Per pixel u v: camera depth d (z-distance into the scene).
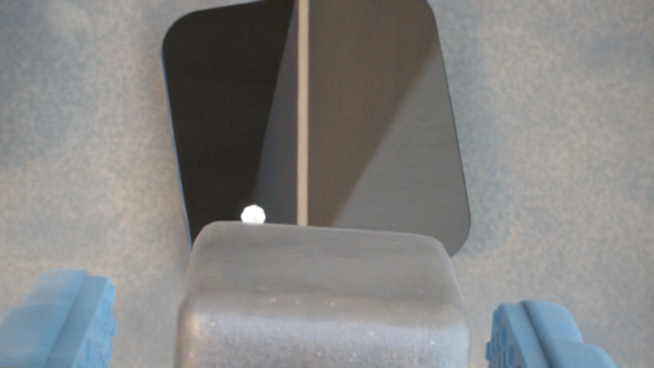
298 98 0.415
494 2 0.436
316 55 0.417
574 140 0.433
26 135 0.420
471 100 0.432
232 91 0.413
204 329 0.143
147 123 0.423
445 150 0.416
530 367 0.213
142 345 0.415
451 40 0.434
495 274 0.425
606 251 0.429
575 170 0.431
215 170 0.410
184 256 0.419
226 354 0.144
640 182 0.432
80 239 0.417
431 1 0.435
